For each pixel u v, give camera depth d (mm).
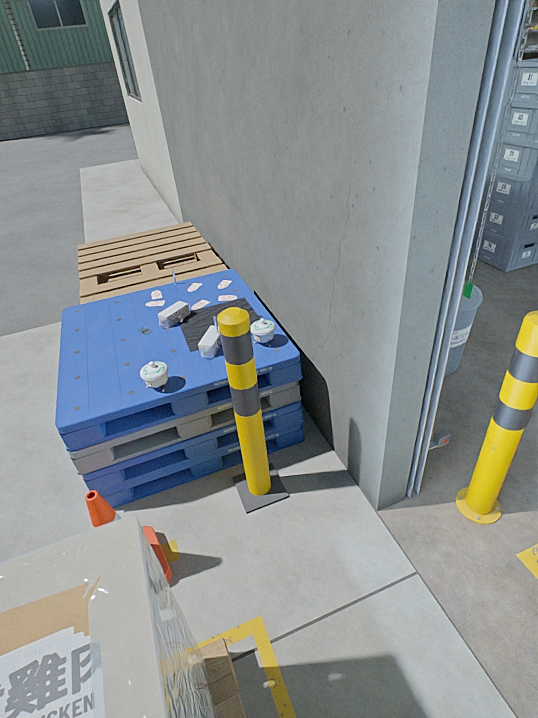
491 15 912
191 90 2943
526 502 1899
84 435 1761
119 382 1901
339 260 1581
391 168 1145
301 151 1621
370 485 1915
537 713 1320
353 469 2060
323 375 2083
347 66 1201
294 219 1873
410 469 1888
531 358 1351
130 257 3257
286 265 2137
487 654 1455
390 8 985
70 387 1904
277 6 1480
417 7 911
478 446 2175
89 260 3292
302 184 1695
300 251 1912
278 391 2039
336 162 1404
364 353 1603
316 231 1696
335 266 1626
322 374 2092
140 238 3585
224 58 2134
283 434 2211
